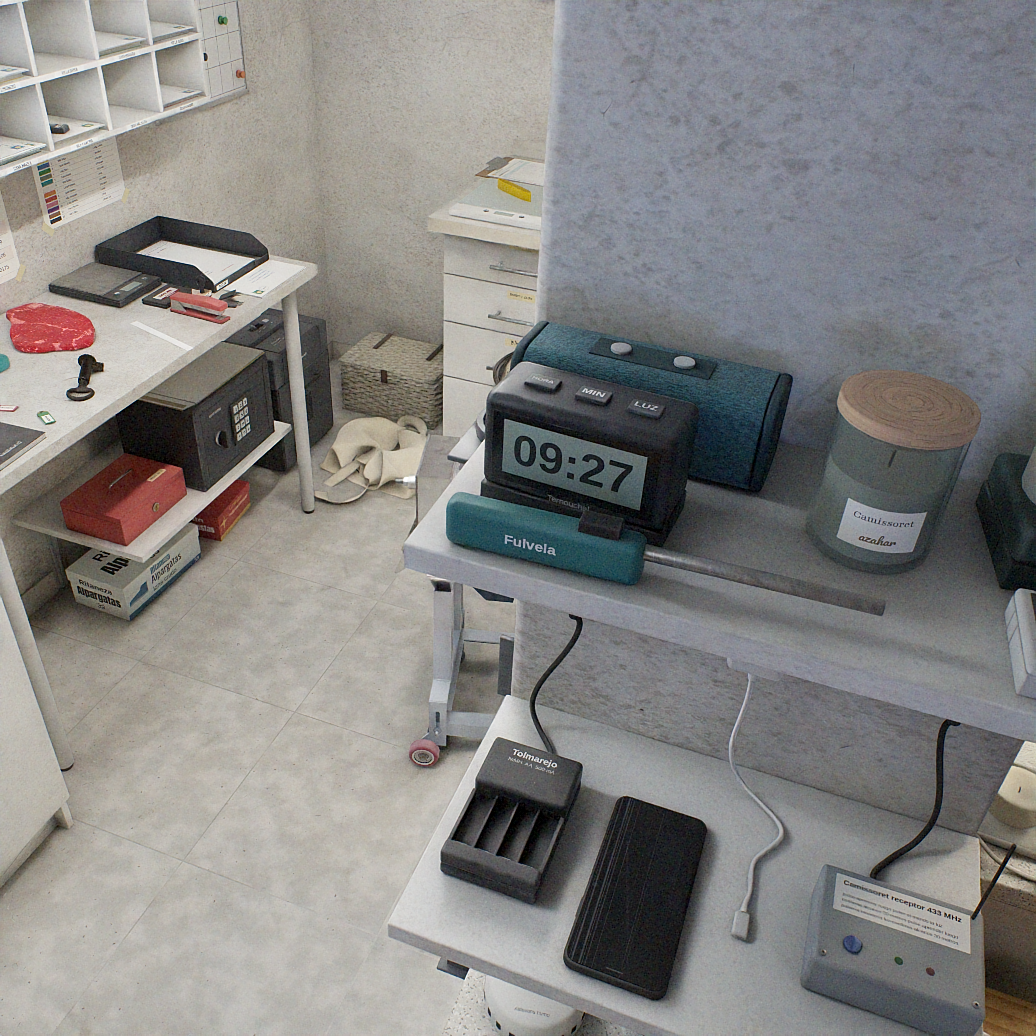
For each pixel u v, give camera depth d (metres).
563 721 0.853
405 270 3.608
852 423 0.503
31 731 1.900
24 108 1.994
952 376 0.587
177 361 2.182
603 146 0.584
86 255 2.531
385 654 2.596
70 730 2.338
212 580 2.803
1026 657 0.464
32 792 1.947
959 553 0.557
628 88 0.561
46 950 1.898
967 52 0.495
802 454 0.636
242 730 2.364
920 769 0.760
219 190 2.986
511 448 0.544
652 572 0.530
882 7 0.497
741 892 0.726
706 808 0.786
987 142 0.514
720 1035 0.640
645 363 0.591
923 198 0.539
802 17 0.512
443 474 2.009
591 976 0.666
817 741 0.781
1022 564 0.522
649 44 0.545
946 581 0.536
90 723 2.358
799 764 0.801
